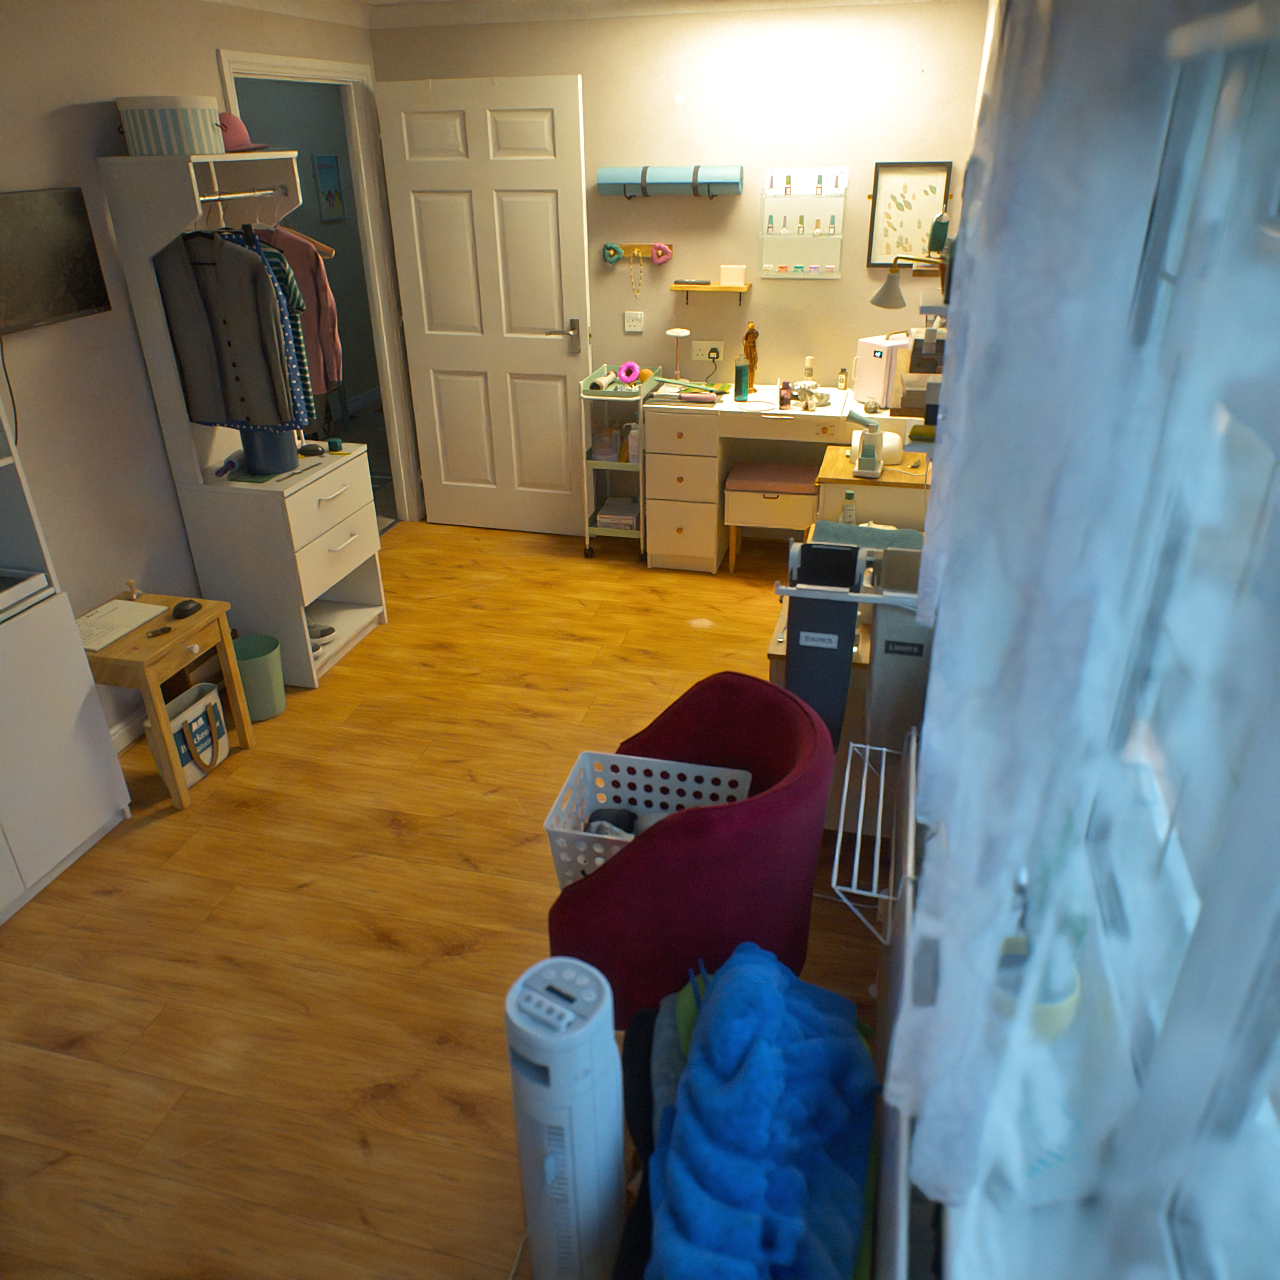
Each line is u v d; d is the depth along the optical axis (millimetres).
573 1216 1323
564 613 4150
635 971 1785
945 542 1730
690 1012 1540
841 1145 1366
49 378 2849
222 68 3391
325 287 3287
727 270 4210
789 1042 1430
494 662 3777
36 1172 1941
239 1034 2231
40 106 2727
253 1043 2208
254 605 3520
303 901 2615
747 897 1707
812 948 2433
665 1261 1148
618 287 4489
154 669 2795
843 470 3744
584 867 1903
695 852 1633
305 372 3257
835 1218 1265
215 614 3007
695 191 4114
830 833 2828
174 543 3422
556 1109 1224
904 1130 1144
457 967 2398
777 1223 1188
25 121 2687
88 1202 1884
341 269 6927
